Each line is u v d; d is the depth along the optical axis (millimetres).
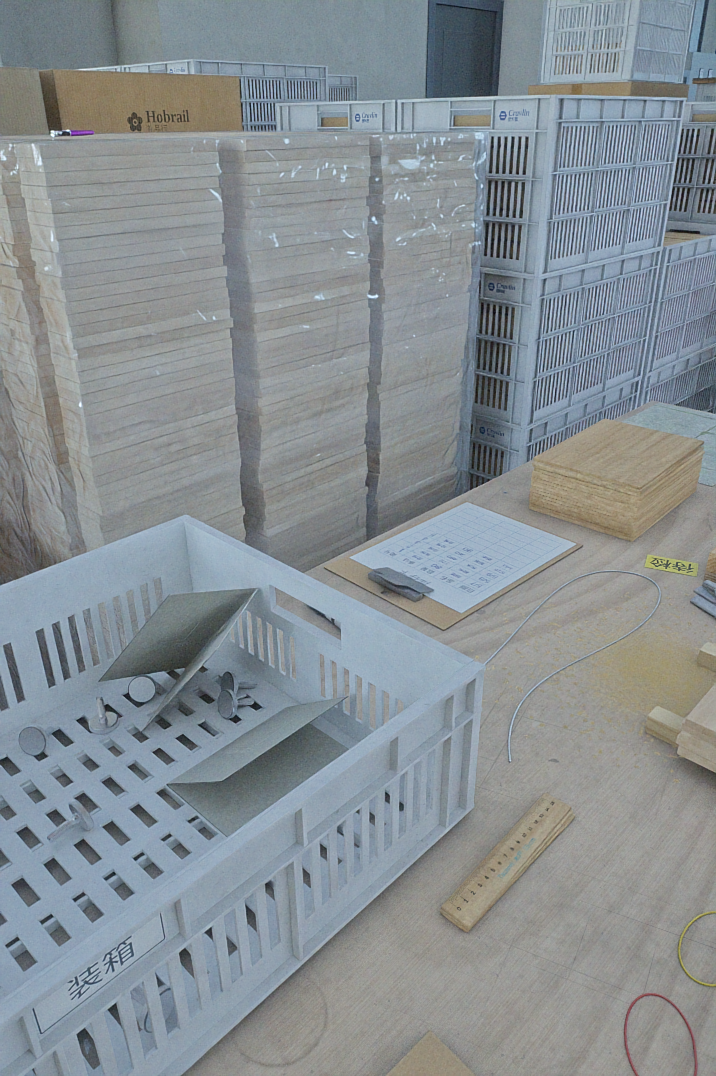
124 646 1292
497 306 1863
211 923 500
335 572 1132
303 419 1413
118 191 1040
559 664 941
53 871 687
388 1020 571
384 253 1423
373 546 1198
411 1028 566
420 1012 576
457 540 1212
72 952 434
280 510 1445
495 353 1912
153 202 1078
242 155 1156
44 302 1071
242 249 1220
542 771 787
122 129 2197
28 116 1992
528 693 891
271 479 1408
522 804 749
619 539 1218
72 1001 445
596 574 1126
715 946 619
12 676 1825
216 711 850
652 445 1324
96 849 690
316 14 5392
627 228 1968
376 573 1112
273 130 3245
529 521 1276
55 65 4785
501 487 1394
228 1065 545
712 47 9410
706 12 8947
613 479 1201
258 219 1203
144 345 1140
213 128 2394
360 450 1553
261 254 1227
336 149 1269
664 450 1304
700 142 2559
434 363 1636
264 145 1168
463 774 709
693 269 2316
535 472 1282
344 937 629
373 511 1667
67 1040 439
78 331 1061
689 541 1211
